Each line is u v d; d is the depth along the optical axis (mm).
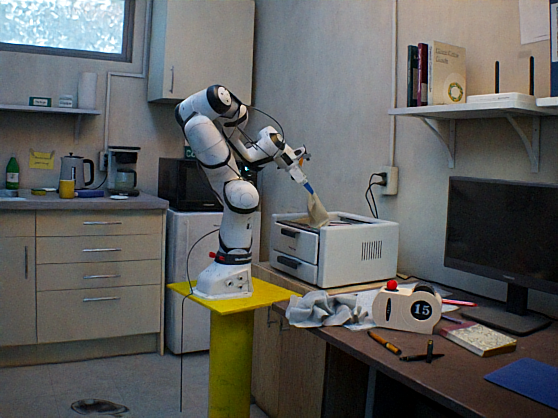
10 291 2266
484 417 795
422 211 1913
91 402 2058
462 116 1655
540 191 1231
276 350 1920
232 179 1651
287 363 1842
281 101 2928
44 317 2342
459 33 1772
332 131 2472
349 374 1684
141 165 3171
